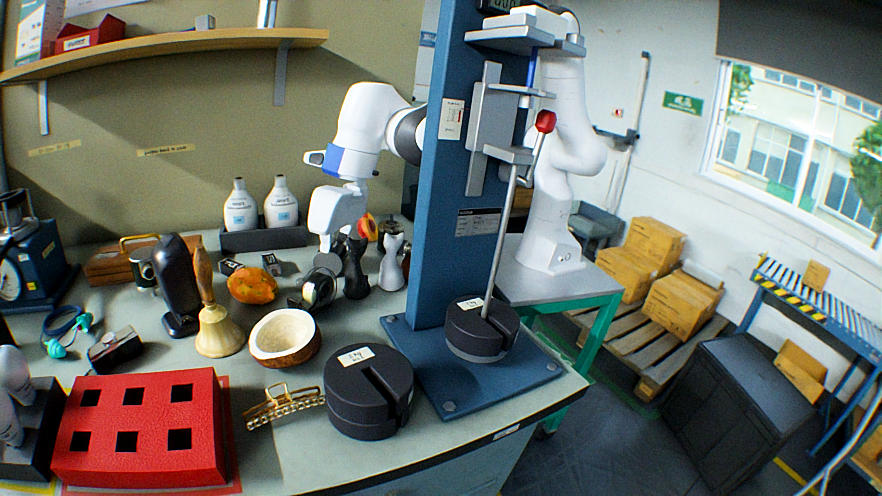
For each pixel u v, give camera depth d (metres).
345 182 0.914
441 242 0.479
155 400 0.286
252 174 0.784
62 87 0.421
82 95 0.465
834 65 0.928
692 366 1.197
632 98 2.469
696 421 1.102
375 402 0.330
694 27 1.798
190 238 0.628
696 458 1.035
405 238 0.875
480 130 0.396
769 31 1.275
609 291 0.882
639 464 1.074
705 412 1.066
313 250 0.756
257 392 0.383
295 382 0.413
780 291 1.186
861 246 1.023
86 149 0.524
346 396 0.331
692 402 1.154
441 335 0.530
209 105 0.659
